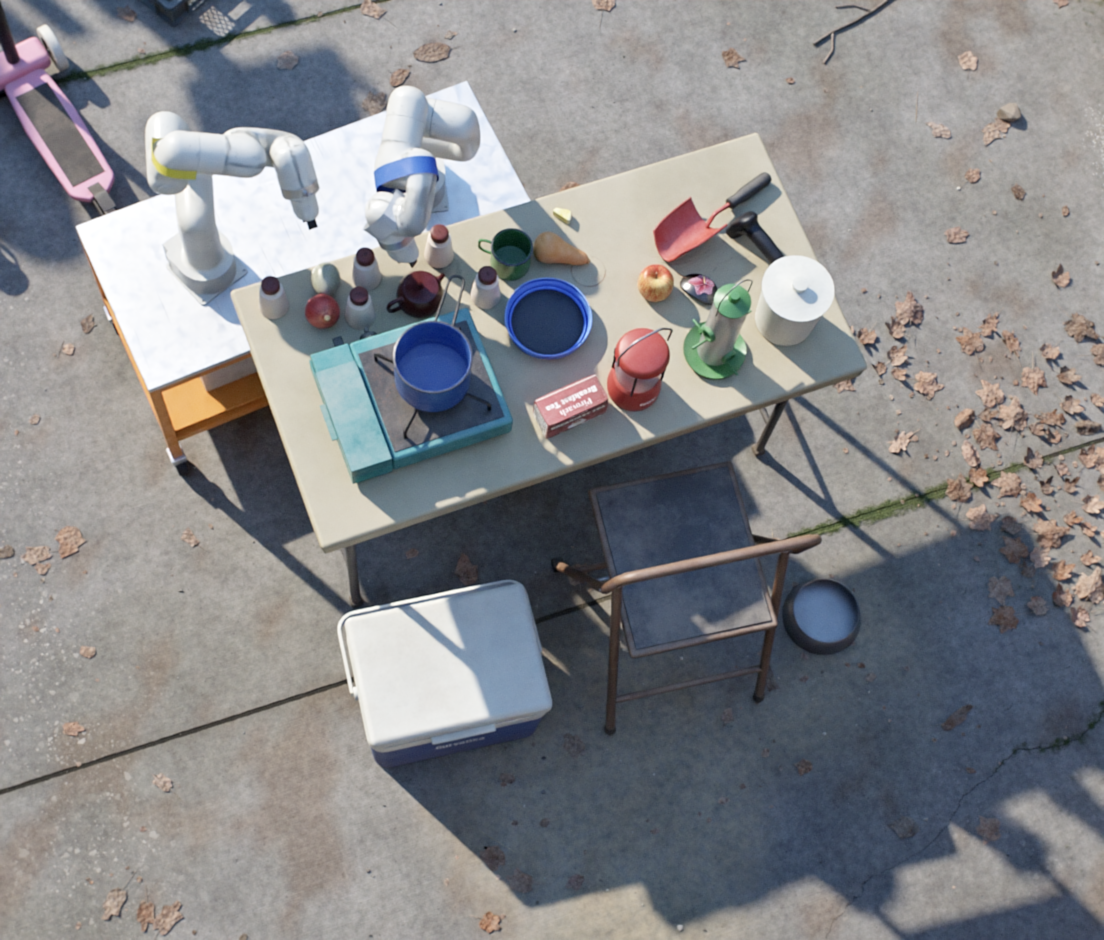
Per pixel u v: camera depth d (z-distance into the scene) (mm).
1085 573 4553
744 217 3919
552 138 4854
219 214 4122
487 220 3949
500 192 4199
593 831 4235
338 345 3749
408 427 3654
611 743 4309
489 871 4185
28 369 4512
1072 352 4761
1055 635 4491
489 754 4277
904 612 4480
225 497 4440
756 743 4338
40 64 4715
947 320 4764
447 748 4177
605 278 3924
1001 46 5069
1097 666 4472
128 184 4707
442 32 4939
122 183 4706
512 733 4192
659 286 3853
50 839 4130
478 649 4022
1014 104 4972
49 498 4403
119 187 4702
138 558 4370
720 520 4037
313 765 4235
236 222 4119
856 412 4653
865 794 4317
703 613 3960
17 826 4134
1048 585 4534
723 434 4603
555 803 4250
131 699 4253
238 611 4346
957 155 4937
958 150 4943
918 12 5085
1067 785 4364
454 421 3701
